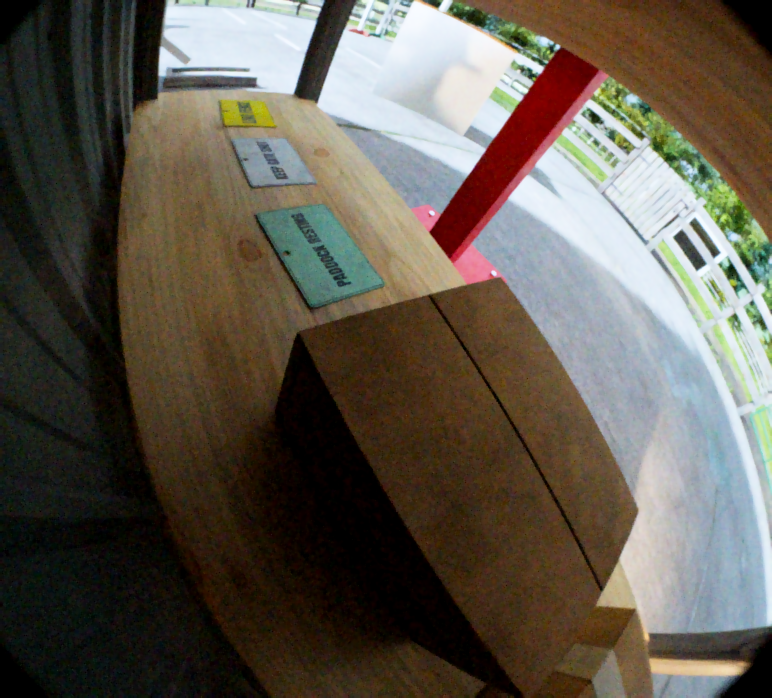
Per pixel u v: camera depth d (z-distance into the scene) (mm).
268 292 374
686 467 1084
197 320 318
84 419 217
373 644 216
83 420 214
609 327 1296
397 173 1151
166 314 304
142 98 488
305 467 277
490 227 1224
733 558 996
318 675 181
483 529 157
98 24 178
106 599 116
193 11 2730
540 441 209
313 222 467
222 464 259
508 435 199
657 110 205
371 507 171
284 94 737
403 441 168
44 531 85
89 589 105
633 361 1261
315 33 586
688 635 231
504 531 161
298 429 247
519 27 40972
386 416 172
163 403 261
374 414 170
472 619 126
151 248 333
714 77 66
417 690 195
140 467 337
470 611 128
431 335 216
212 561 210
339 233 476
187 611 237
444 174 1342
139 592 163
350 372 177
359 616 229
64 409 180
